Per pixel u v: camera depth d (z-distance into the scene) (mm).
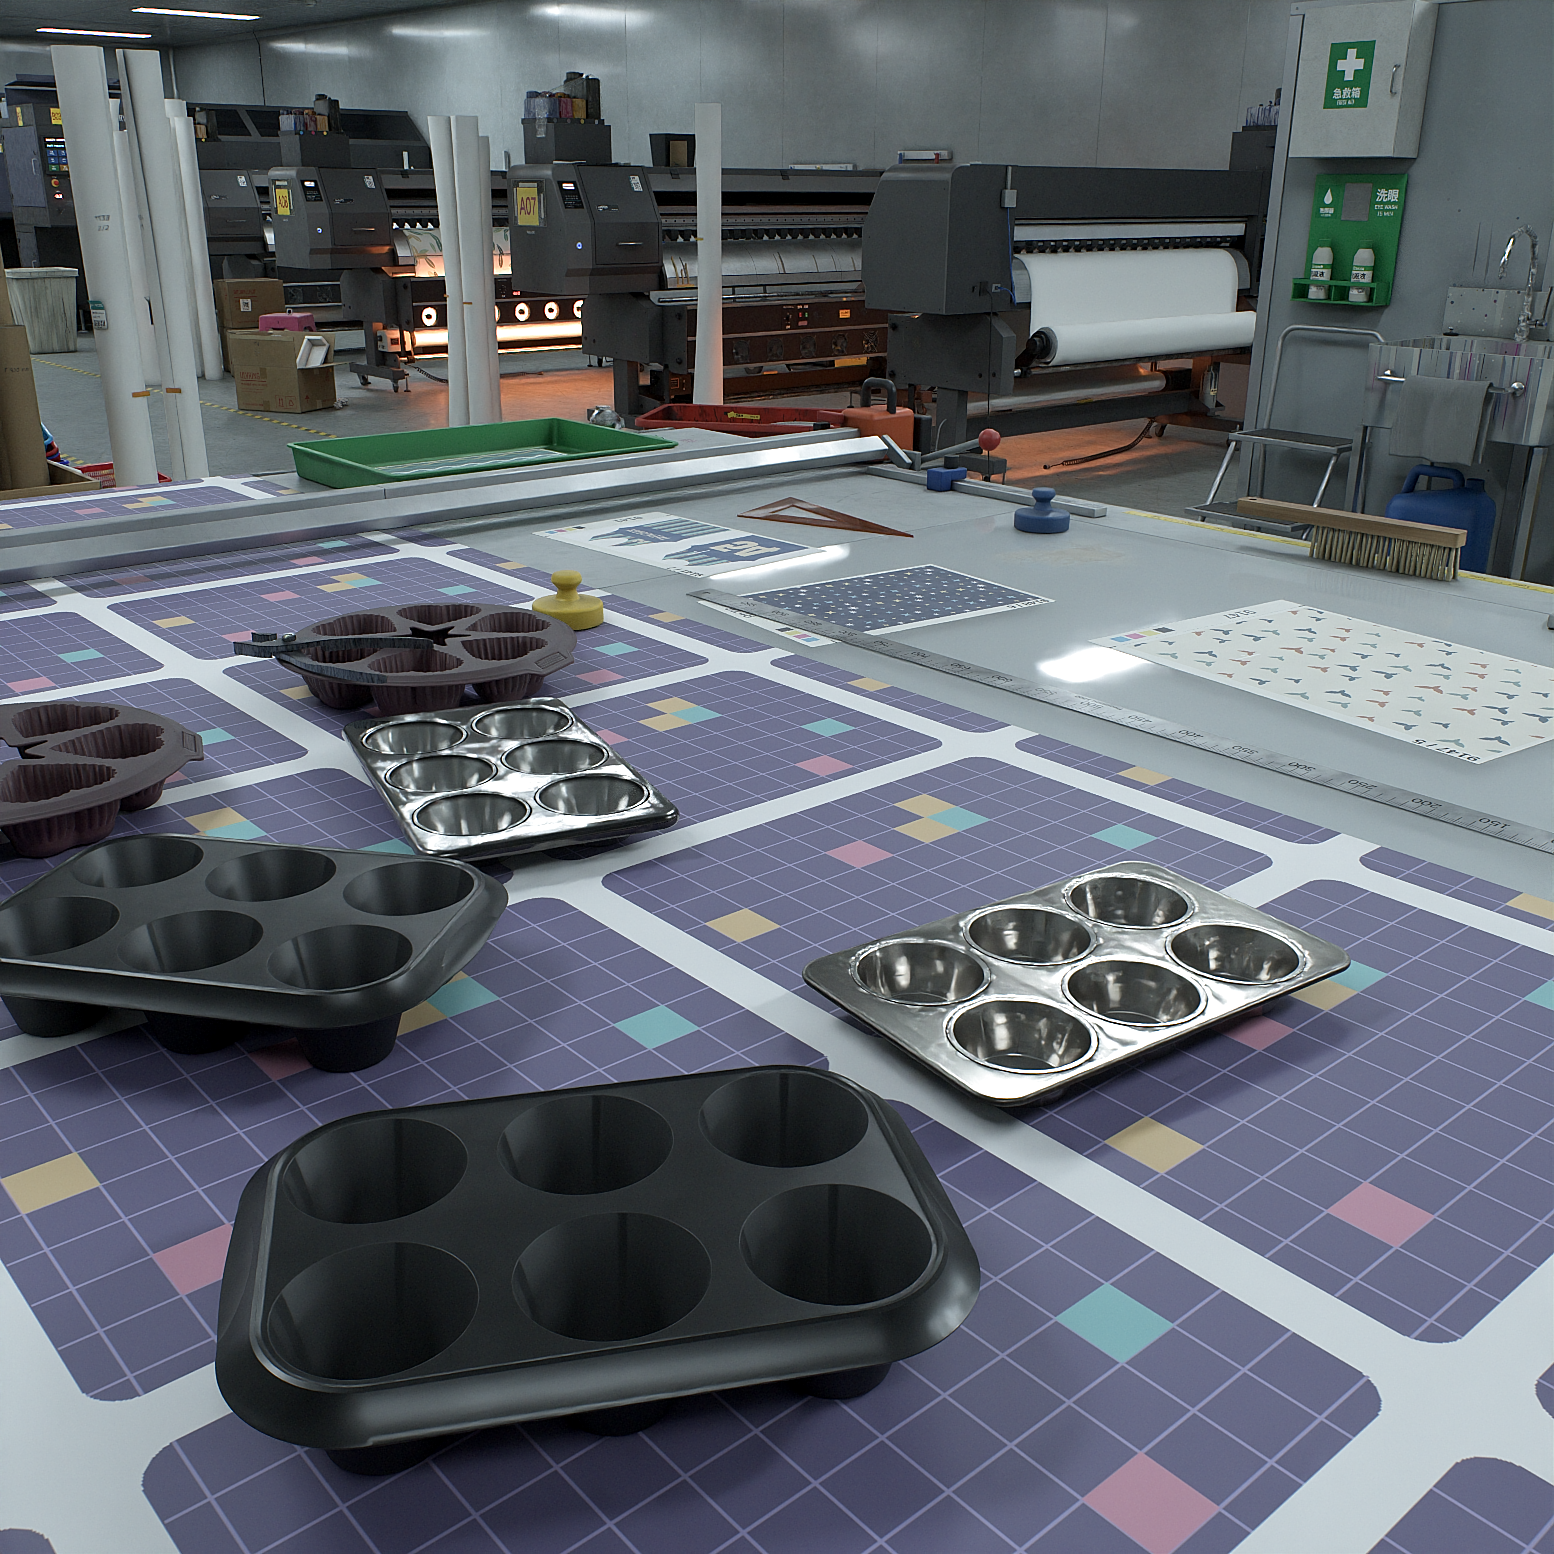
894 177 6633
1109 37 9194
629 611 1620
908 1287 544
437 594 1682
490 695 1311
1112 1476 536
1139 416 8037
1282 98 5453
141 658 1448
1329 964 833
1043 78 9609
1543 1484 534
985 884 991
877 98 10666
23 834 999
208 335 10788
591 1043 804
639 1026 821
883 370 9166
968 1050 782
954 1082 723
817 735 1258
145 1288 624
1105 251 7439
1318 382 5601
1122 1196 685
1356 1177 700
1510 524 5192
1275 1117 745
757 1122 676
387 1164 642
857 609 1634
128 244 10256
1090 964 832
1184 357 7708
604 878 996
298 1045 800
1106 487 7210
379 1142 641
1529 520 4592
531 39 13498
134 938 800
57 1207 673
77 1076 771
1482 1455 546
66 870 869
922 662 1447
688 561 1837
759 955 898
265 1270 550
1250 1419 562
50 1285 625
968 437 7234
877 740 1248
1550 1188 693
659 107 12418
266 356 9269
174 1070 777
